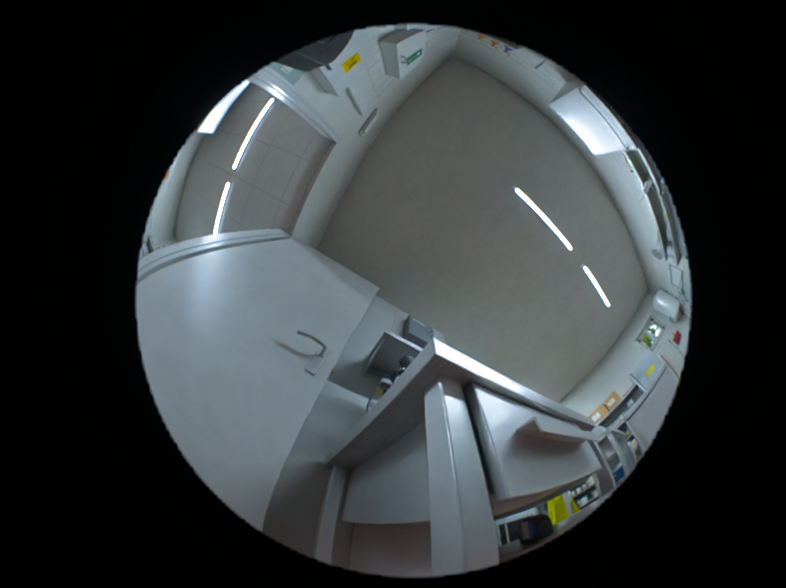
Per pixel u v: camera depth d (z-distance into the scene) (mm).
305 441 453
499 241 2040
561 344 2635
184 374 246
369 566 139
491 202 1871
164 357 206
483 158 1680
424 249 2094
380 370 946
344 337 817
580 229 1917
